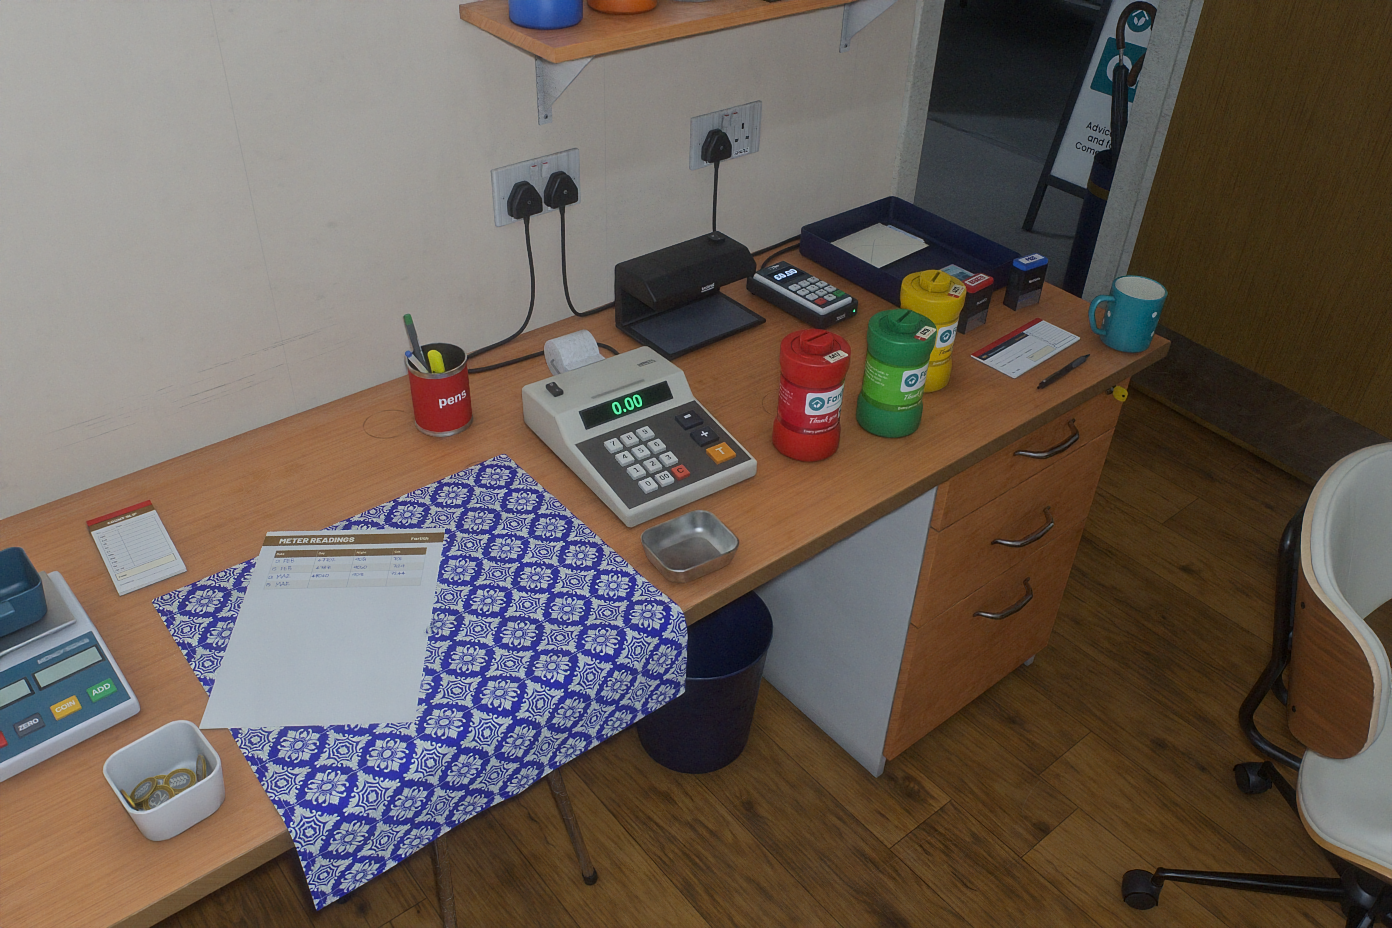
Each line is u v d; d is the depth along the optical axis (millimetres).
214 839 1002
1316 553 1361
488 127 1533
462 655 1187
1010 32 5845
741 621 2055
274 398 1525
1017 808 1985
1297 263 2598
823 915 1808
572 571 1298
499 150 1563
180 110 1265
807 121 1929
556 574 1293
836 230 2007
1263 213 2623
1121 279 1735
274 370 1504
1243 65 2542
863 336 1750
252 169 1352
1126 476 2781
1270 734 2136
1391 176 2367
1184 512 2674
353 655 1182
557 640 1210
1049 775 2045
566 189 1631
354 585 1267
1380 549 1566
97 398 1365
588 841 1904
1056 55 5552
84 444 1383
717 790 1996
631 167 1729
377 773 1062
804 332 1424
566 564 1307
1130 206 2947
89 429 1378
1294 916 1829
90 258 1280
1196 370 2911
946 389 1636
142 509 1354
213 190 1334
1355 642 1279
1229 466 2829
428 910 1792
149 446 1440
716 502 1410
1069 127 3716
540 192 1631
